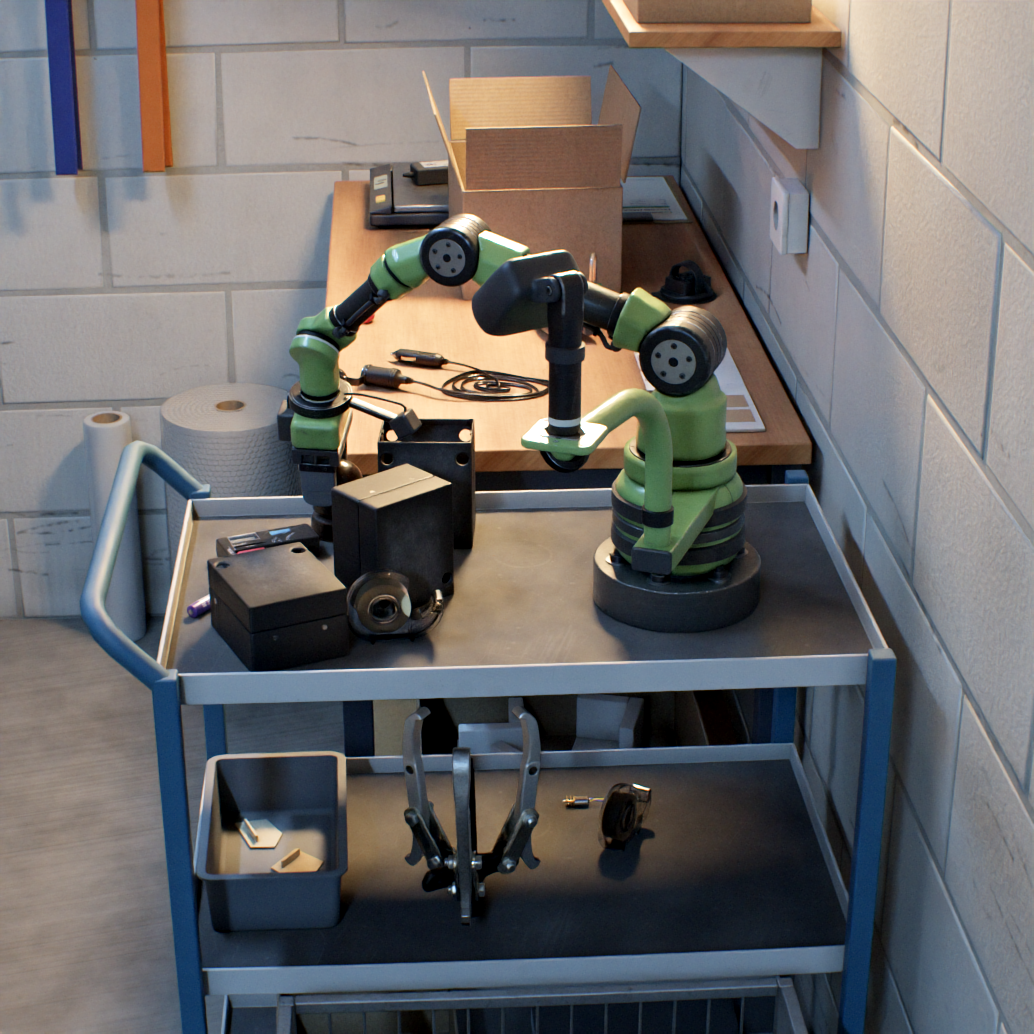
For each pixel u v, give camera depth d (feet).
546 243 10.600
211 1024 9.985
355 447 8.857
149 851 11.386
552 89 11.420
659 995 7.088
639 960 7.459
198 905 7.862
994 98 6.215
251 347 13.335
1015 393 6.124
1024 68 5.903
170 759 6.942
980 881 6.597
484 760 8.777
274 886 7.618
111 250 13.035
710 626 7.347
